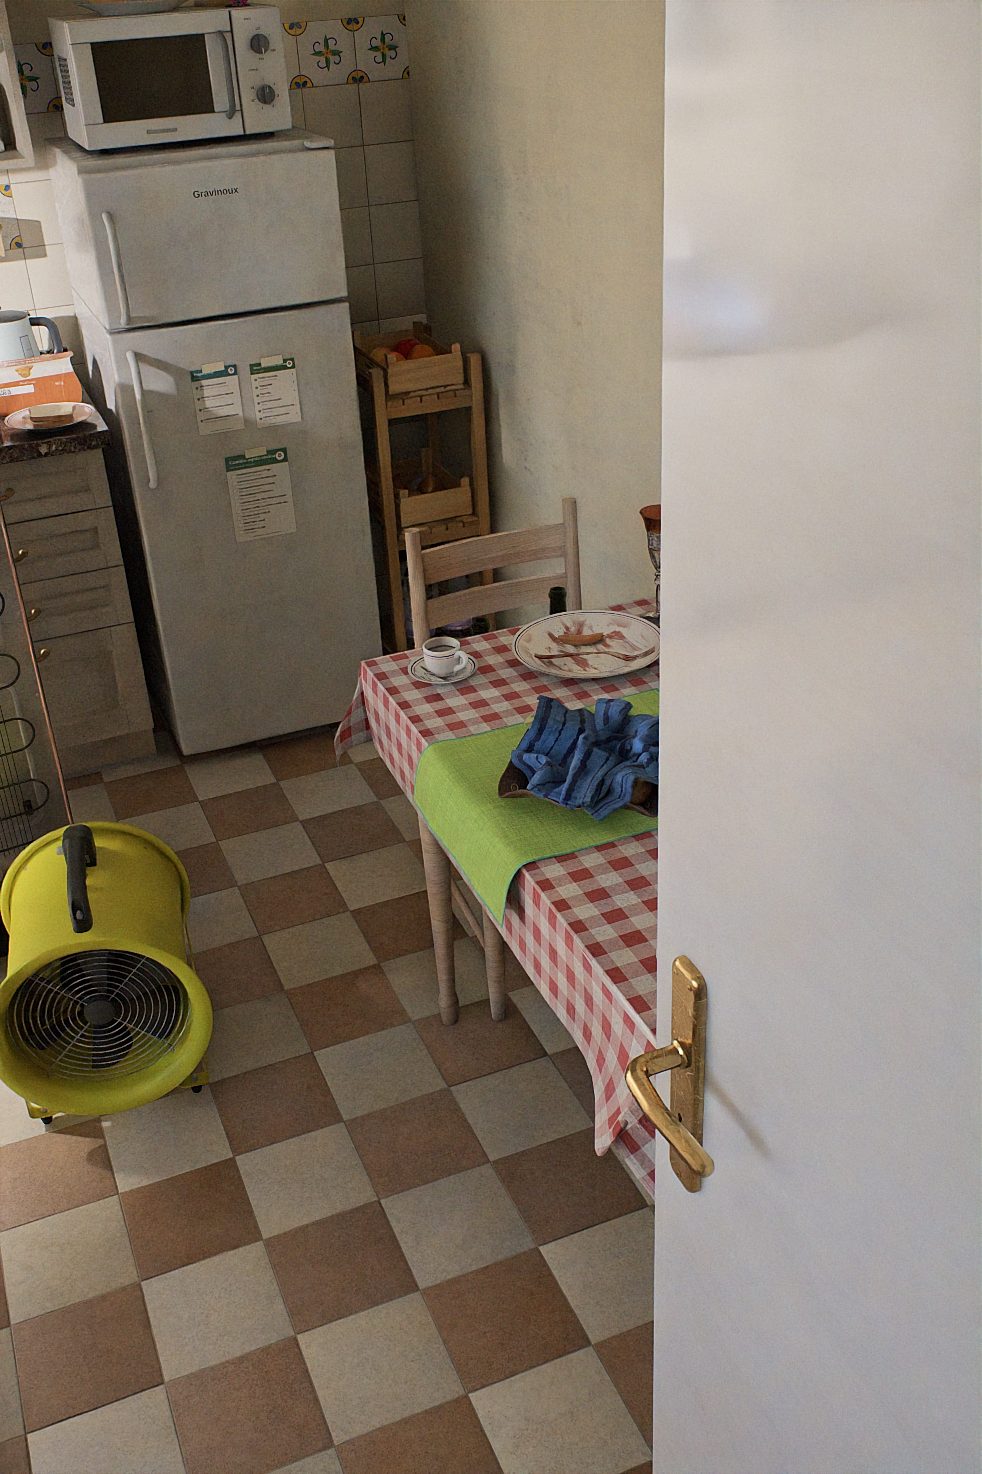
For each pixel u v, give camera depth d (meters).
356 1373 2.125
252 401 3.311
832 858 0.898
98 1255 2.340
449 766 2.132
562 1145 2.497
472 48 3.327
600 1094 1.724
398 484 3.903
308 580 3.562
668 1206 1.310
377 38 3.669
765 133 0.788
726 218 0.844
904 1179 0.906
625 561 3.191
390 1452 2.012
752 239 0.824
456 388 3.650
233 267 3.164
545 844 1.942
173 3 3.058
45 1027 2.635
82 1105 2.534
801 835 0.928
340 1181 2.452
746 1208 1.147
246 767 3.684
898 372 0.728
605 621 2.509
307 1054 2.733
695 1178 1.218
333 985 2.907
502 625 4.040
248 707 3.654
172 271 3.119
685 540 0.984
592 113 2.857
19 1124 2.610
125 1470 2.009
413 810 3.465
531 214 3.234
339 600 3.619
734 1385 1.259
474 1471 1.981
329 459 3.446
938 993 0.823
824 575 0.834
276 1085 2.664
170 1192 2.450
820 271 0.770
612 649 2.438
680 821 1.096
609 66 2.751
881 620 0.791
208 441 3.314
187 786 3.617
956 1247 0.867
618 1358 2.124
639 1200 2.382
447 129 3.581
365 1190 2.431
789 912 0.967
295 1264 2.304
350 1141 2.531
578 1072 2.653
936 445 0.714
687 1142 1.081
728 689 0.975
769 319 0.826
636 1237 2.316
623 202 2.822
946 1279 0.886
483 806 2.029
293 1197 2.426
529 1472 1.976
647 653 2.384
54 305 3.658
